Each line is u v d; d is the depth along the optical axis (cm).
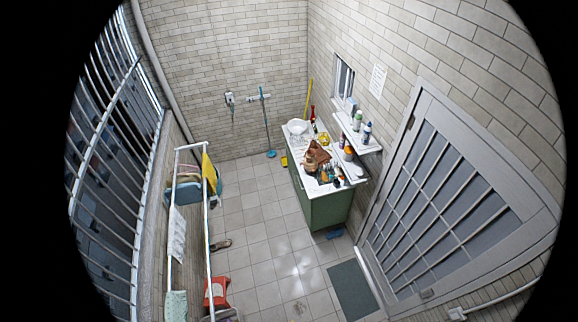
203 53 227.6
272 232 271.9
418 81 108.5
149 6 175.8
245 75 262.6
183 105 261.1
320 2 195.4
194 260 220.9
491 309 89.4
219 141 318.6
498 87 70.9
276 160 352.7
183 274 185.9
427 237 132.8
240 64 251.0
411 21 101.7
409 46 108.1
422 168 124.5
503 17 60.2
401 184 148.1
